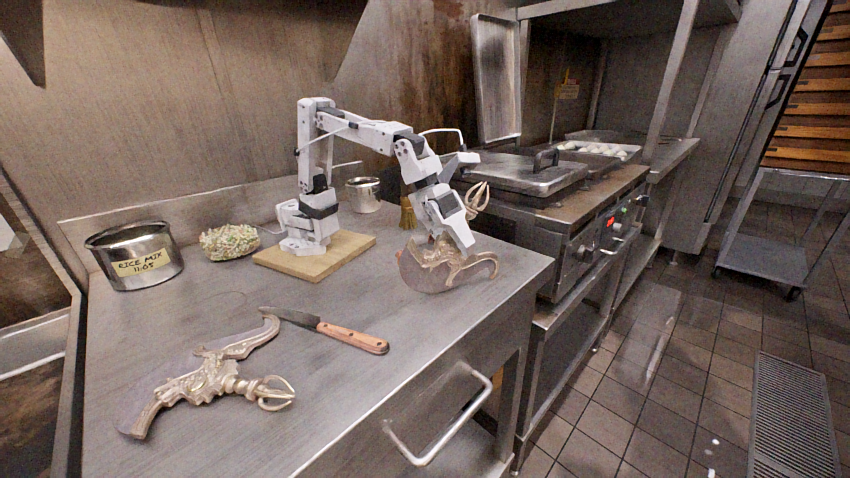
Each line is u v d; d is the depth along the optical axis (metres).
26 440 0.327
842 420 1.055
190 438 0.274
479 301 0.437
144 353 0.368
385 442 0.331
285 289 0.480
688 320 1.520
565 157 1.104
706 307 1.603
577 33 1.533
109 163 0.534
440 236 0.413
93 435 0.279
